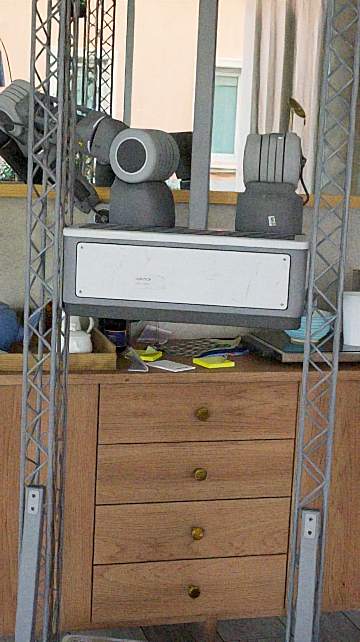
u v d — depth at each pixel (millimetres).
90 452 2656
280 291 1938
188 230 2027
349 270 3240
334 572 2891
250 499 2791
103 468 2672
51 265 3001
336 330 1947
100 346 2799
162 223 2287
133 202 2268
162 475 2716
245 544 2808
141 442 2687
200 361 2776
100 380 2620
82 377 2607
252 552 2817
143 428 2682
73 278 1983
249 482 2782
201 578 2791
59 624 2219
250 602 2840
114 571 2724
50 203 2972
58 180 1965
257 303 1946
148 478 2707
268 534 2821
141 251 1957
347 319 2931
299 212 2269
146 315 1981
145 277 1963
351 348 2895
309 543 1992
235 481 2771
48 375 2584
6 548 2640
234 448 2755
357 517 2882
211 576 2798
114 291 1974
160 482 2717
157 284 1962
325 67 1878
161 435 2697
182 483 2734
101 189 2974
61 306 2014
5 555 2642
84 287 1980
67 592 2700
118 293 1974
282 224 2243
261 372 2728
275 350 2843
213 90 2136
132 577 2740
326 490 1992
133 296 1972
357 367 2842
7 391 2576
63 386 2108
